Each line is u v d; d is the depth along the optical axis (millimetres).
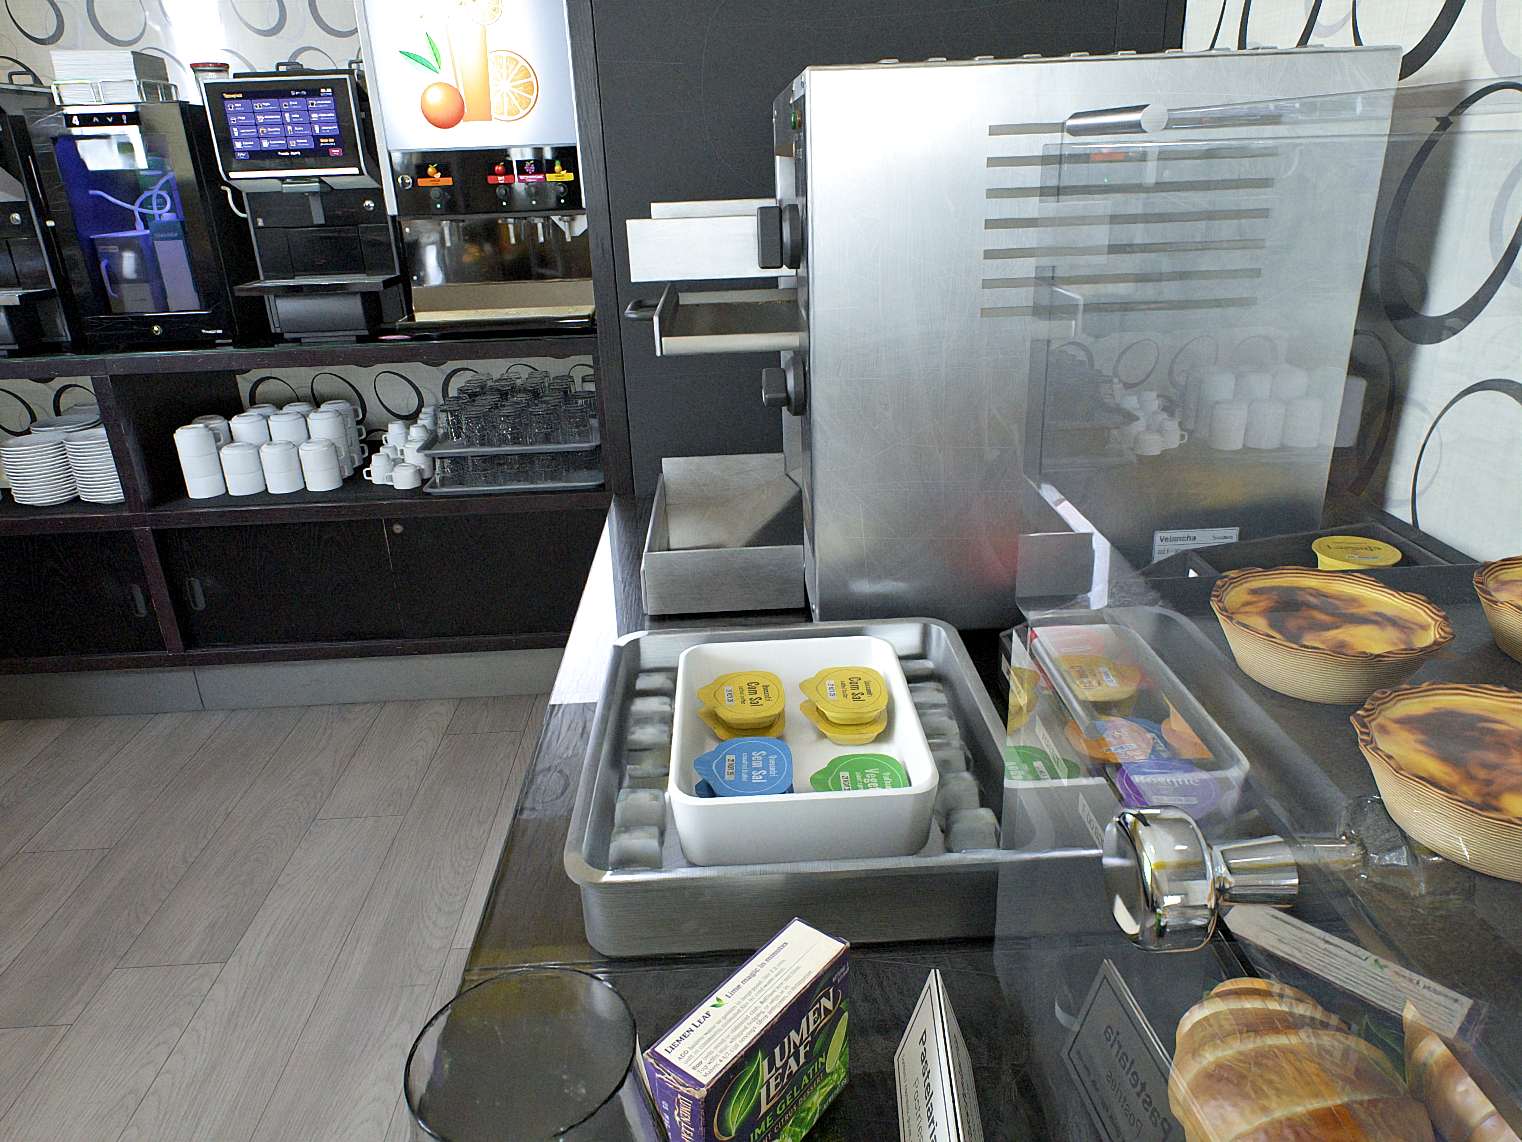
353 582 2483
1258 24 893
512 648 2528
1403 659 302
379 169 2231
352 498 2401
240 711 2602
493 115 2064
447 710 2570
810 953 392
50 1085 1549
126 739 2492
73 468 2400
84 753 2439
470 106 2056
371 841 2082
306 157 2124
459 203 2124
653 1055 351
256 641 2530
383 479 2500
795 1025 374
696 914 482
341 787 2267
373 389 2868
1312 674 312
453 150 2086
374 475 2499
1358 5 753
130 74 2153
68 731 2538
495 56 2026
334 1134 1454
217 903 1922
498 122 2069
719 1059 349
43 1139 1463
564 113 2084
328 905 1906
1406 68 703
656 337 777
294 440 2517
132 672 2563
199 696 2596
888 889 481
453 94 2047
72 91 2154
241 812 2192
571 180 2131
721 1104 346
